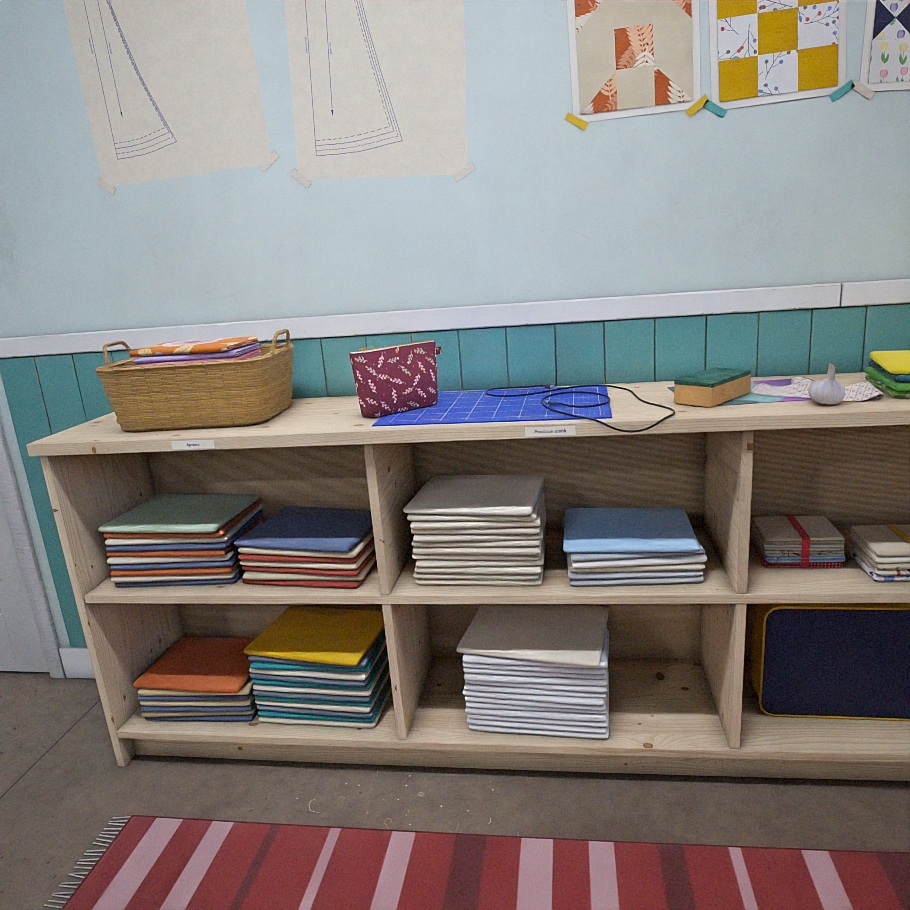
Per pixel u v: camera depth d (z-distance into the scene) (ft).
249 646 5.172
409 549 5.240
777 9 4.370
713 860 4.151
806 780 4.722
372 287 5.233
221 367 4.474
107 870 4.402
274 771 5.208
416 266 5.145
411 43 4.721
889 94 4.425
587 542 4.539
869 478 5.050
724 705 4.742
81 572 4.970
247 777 5.166
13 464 6.104
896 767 4.619
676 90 4.576
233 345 4.658
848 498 5.112
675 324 4.980
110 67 5.036
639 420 4.022
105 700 5.208
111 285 5.511
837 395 3.947
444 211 5.008
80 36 5.003
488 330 5.175
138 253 5.407
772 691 4.831
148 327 5.568
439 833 4.513
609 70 4.599
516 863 4.242
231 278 5.362
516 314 5.098
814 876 3.989
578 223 4.906
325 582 4.795
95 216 5.371
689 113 4.610
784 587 4.336
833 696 4.762
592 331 5.074
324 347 5.384
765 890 3.929
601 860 4.216
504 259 5.045
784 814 4.459
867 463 5.022
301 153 5.025
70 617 6.452
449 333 5.221
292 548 4.761
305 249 5.221
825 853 4.132
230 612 6.134
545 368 5.196
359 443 4.295
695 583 4.477
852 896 3.846
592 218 4.884
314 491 5.690
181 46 4.928
